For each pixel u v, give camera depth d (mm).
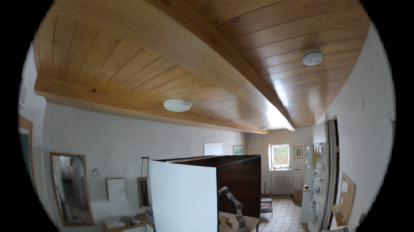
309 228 1919
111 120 1837
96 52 537
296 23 423
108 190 1514
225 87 776
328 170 1720
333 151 1736
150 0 256
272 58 682
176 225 1264
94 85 881
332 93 1155
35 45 295
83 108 1455
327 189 1650
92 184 1415
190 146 3102
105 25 286
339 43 463
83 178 1318
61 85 703
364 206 384
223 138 4262
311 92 1158
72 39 400
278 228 2391
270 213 3234
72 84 781
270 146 5211
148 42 392
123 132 1968
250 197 2075
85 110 1529
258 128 3930
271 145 5175
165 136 2611
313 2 305
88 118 1555
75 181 1213
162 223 1394
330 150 1779
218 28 493
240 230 1527
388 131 281
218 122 2346
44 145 968
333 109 1438
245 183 2175
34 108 583
